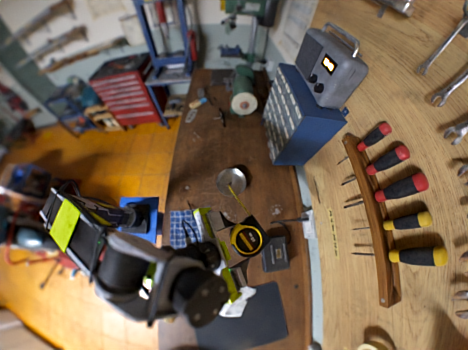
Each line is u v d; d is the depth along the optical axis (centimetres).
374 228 21.5
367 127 27.1
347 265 31.0
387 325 14.6
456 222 8.6
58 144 192.5
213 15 103.0
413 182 14.8
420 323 8.8
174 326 44.3
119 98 141.5
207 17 104.6
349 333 22.8
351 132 32.5
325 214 44.0
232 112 90.3
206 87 105.1
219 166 75.8
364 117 27.6
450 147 10.0
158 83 128.2
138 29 106.0
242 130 86.3
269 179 73.2
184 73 132.2
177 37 121.1
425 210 14.1
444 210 10.8
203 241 25.4
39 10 50.6
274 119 57.9
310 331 40.1
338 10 25.8
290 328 44.0
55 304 92.8
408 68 14.4
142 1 69.6
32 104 151.7
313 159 52.1
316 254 49.9
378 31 17.5
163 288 12.4
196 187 70.8
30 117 169.5
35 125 199.0
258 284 52.9
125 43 117.1
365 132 27.9
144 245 14.3
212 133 84.9
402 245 17.4
